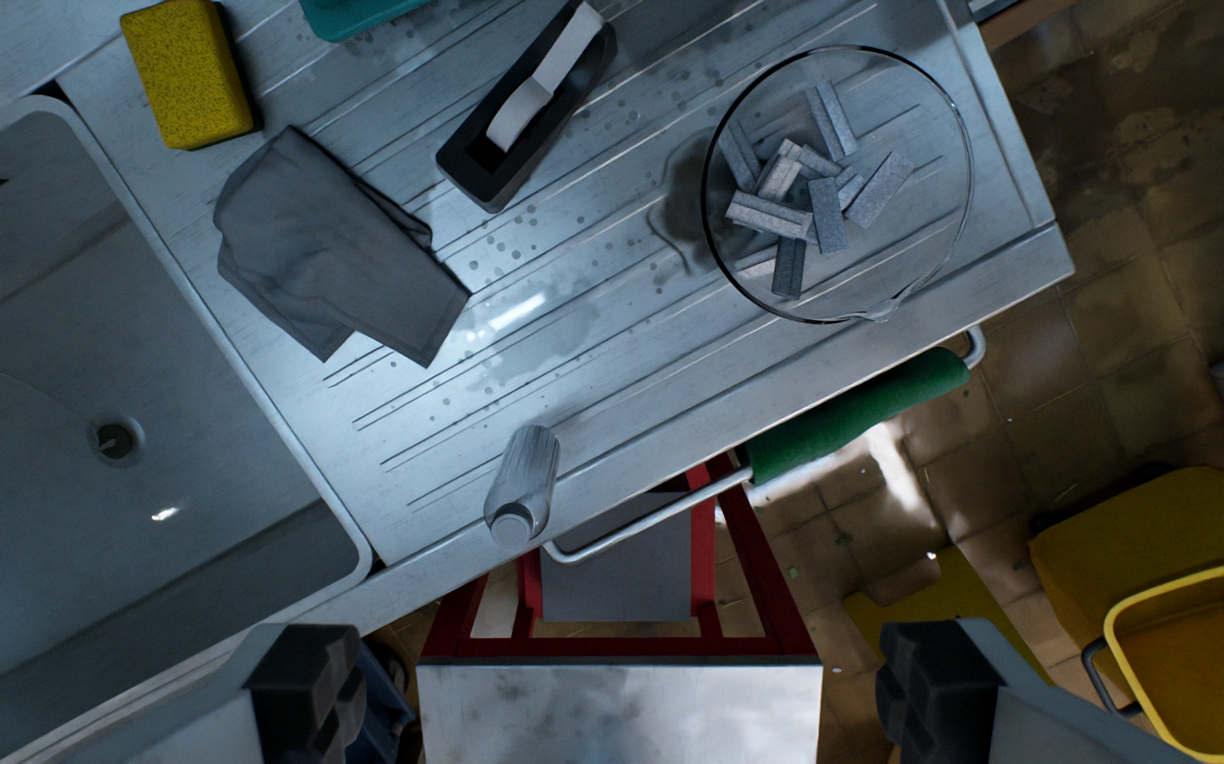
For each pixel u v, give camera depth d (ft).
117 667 2.639
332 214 1.854
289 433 2.089
